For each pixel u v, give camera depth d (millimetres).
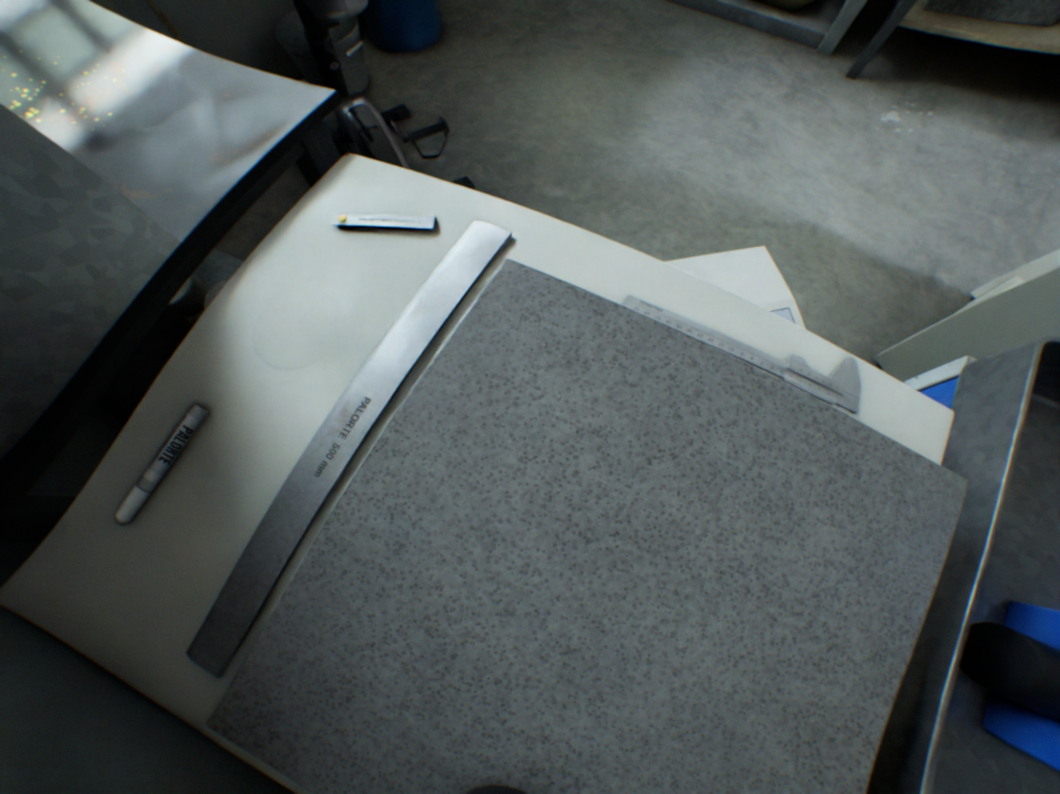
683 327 410
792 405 333
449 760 268
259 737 270
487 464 322
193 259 435
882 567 300
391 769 266
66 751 272
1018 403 369
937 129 1533
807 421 330
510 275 360
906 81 1603
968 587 327
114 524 365
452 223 443
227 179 407
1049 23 1390
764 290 1046
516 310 352
